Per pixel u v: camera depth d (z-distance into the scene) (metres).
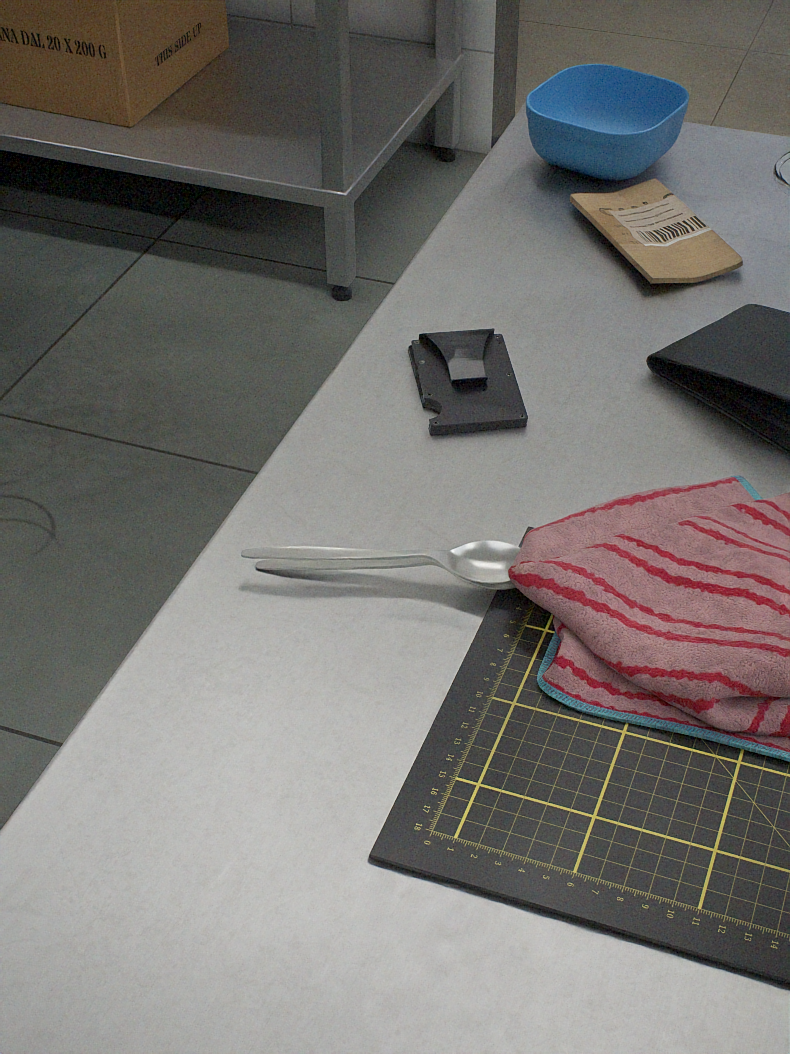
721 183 1.072
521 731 0.680
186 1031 0.572
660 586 0.721
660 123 1.041
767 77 3.220
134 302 2.572
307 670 0.714
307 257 2.680
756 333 0.888
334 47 2.289
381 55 2.835
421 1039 0.569
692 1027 0.572
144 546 2.096
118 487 2.195
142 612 1.996
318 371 2.413
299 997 0.583
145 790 0.660
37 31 2.571
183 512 2.151
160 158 2.531
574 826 0.639
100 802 0.656
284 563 0.766
